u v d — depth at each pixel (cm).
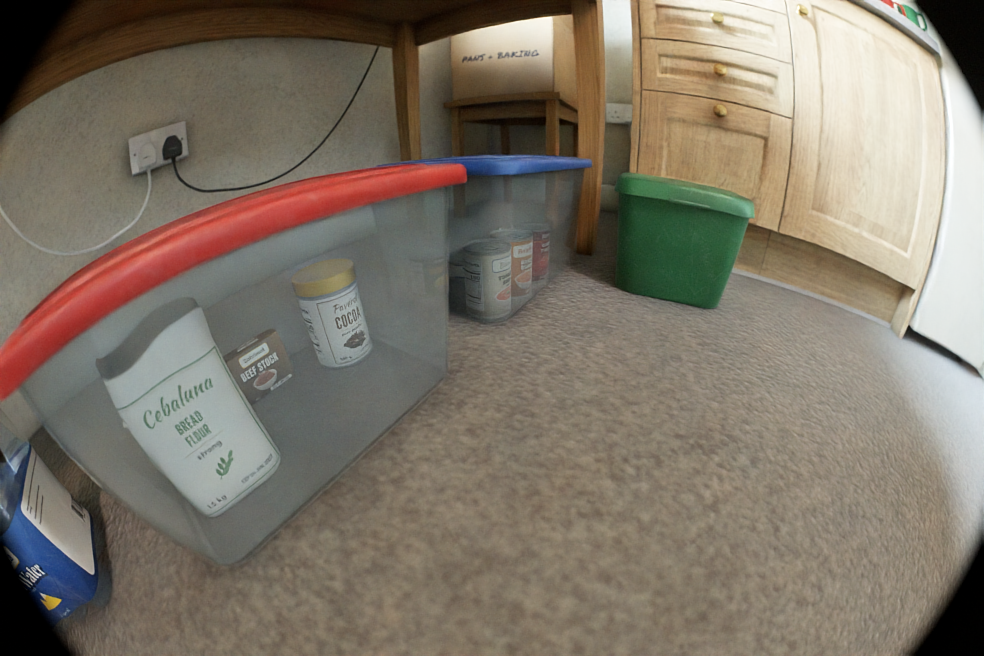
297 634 12.9
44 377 18.7
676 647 11.9
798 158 43.8
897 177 26.1
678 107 54.8
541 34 70.8
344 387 37.1
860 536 12.1
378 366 40.8
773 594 12.5
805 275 58.4
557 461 27.9
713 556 17.4
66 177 17.3
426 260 52.6
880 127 24.0
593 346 43.7
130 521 14.9
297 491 24.1
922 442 15.0
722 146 53.9
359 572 18.4
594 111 58.6
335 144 79.6
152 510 17.4
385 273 70.2
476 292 48.1
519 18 55.6
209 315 56.3
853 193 37.7
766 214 54.9
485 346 44.4
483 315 49.9
